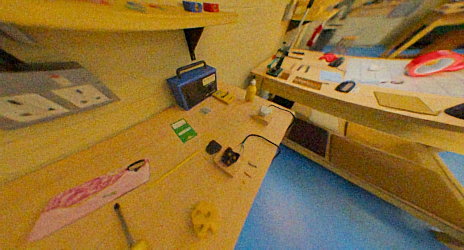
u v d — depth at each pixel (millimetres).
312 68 993
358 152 1177
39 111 252
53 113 262
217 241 228
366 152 1184
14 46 235
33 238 233
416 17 4090
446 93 718
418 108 621
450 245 961
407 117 600
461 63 874
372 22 4079
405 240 961
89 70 289
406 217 1049
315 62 1091
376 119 701
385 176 1040
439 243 983
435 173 1101
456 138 625
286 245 853
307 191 1082
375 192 1007
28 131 283
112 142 361
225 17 341
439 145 660
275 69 852
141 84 374
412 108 621
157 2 325
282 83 815
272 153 360
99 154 335
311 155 1148
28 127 280
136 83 363
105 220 248
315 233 908
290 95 892
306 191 1082
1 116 236
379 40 4191
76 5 166
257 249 829
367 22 4116
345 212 1011
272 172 1175
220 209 258
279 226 909
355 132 1347
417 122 597
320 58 1124
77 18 168
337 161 1091
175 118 443
